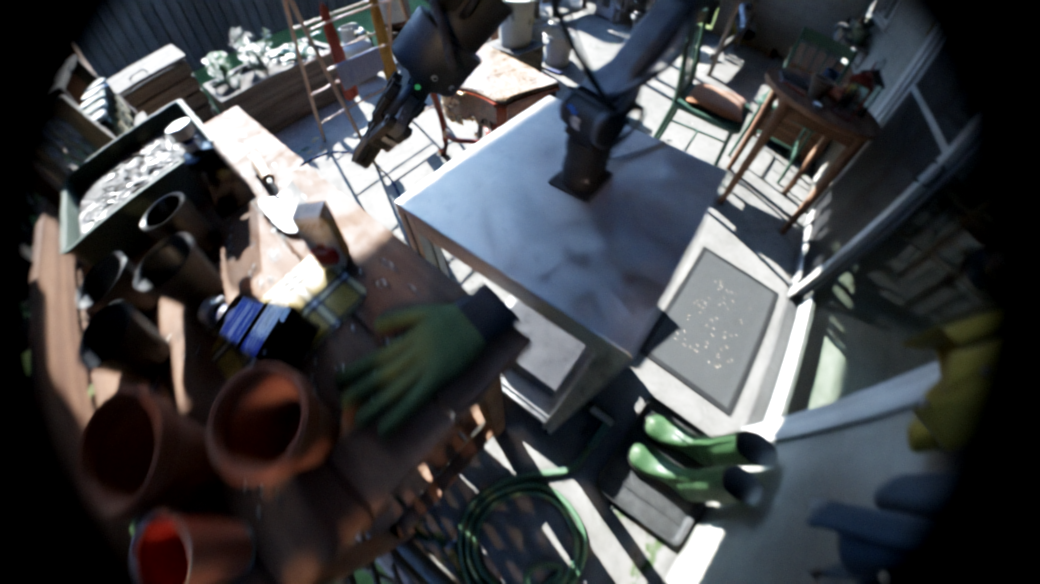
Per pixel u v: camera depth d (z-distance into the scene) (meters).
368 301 0.433
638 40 0.376
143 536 0.184
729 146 2.164
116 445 0.235
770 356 1.281
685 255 0.459
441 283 0.451
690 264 1.559
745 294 1.457
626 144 0.610
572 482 1.039
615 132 0.430
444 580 0.864
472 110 1.361
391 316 0.406
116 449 0.234
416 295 0.440
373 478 0.314
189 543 0.185
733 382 1.221
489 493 1.019
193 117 0.561
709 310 1.409
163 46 2.818
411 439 0.338
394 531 0.794
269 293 0.435
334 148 2.076
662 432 1.074
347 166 1.961
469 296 0.425
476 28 0.247
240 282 0.447
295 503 0.293
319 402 0.309
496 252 0.457
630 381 1.238
